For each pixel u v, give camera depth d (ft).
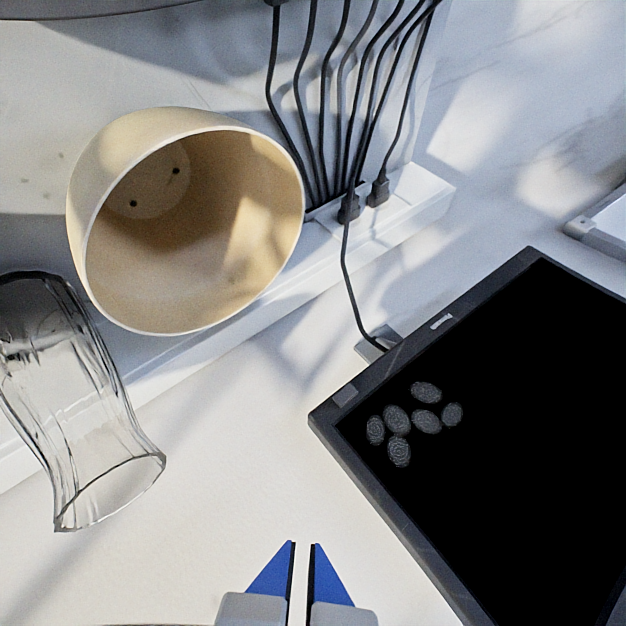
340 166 1.736
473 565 0.858
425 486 0.944
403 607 1.135
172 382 1.428
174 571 1.176
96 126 1.032
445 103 2.906
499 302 1.287
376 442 1.003
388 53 1.516
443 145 2.578
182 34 1.032
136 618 1.125
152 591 1.153
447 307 1.277
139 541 1.219
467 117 2.787
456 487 0.945
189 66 1.084
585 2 3.782
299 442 1.394
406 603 1.140
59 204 1.093
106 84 0.993
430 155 2.510
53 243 1.149
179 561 1.189
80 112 0.995
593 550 0.890
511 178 2.362
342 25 1.154
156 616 1.125
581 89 2.966
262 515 1.258
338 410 1.056
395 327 1.701
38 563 1.204
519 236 2.060
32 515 1.270
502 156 2.500
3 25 0.860
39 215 1.081
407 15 1.468
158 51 1.020
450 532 0.890
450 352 1.169
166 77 1.065
